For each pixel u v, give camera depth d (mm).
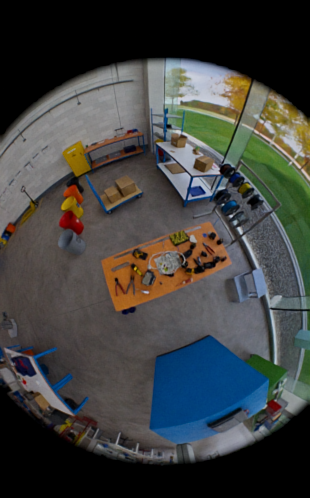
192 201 2189
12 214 1886
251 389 327
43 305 1733
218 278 1960
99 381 1364
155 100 1020
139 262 1138
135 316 1795
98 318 1761
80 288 1884
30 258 2018
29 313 1621
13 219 2094
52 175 2214
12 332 1086
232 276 1969
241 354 1554
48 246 2102
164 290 1075
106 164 2864
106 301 1844
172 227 2193
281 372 548
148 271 1014
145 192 2429
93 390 1247
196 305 1848
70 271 1960
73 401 921
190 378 822
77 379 1294
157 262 1132
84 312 1774
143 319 1785
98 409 989
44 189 2439
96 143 2018
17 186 1292
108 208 2095
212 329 1734
